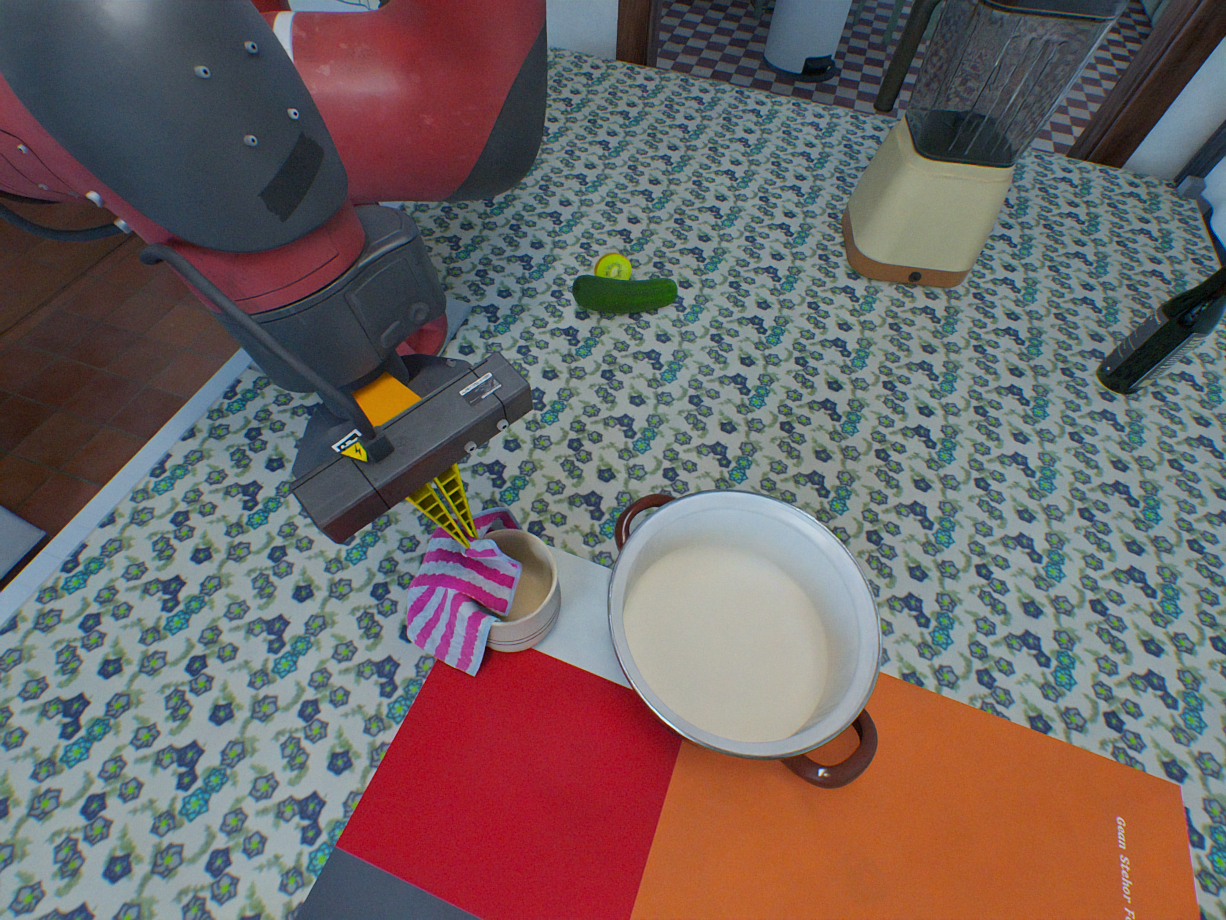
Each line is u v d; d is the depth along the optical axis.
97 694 0.536
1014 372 0.828
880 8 3.521
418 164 0.470
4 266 1.909
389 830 0.491
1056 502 0.710
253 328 0.235
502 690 0.557
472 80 0.436
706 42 3.127
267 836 0.485
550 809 0.506
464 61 0.428
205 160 0.222
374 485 0.287
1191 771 0.551
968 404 0.790
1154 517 0.706
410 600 0.549
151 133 0.212
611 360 0.799
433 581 0.507
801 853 0.498
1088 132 1.329
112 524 0.628
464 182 0.494
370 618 0.588
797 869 0.492
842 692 0.495
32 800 0.489
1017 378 0.822
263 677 0.552
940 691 0.579
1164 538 0.690
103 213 2.082
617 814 0.506
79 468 1.517
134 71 0.202
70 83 0.201
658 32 1.468
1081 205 1.073
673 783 0.522
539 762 0.525
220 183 0.228
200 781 0.503
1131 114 1.216
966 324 0.878
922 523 0.684
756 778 0.527
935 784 0.533
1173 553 0.680
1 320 1.775
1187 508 0.716
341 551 0.626
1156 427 0.785
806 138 1.152
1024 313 0.899
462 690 0.555
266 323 0.276
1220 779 0.549
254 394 0.734
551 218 0.965
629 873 0.484
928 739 0.554
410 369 0.372
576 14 1.416
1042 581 0.651
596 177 1.038
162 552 0.614
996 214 0.829
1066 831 0.518
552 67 1.257
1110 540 0.685
